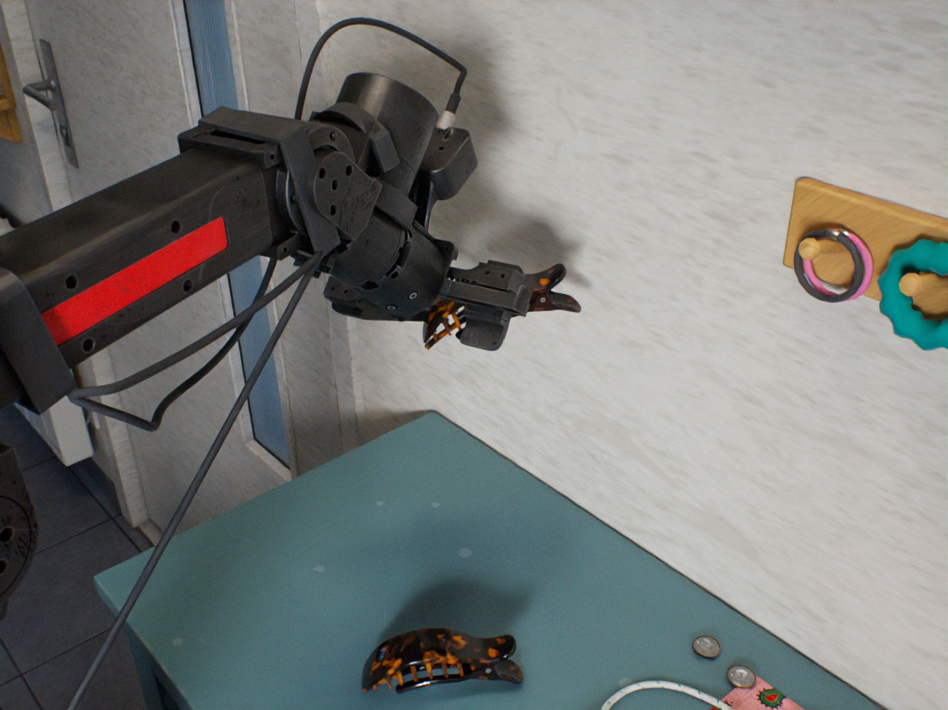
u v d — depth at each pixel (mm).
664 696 760
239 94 1250
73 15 1604
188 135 514
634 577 870
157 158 1545
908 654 715
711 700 749
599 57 741
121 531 2339
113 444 2222
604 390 871
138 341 1947
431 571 882
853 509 707
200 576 884
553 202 836
